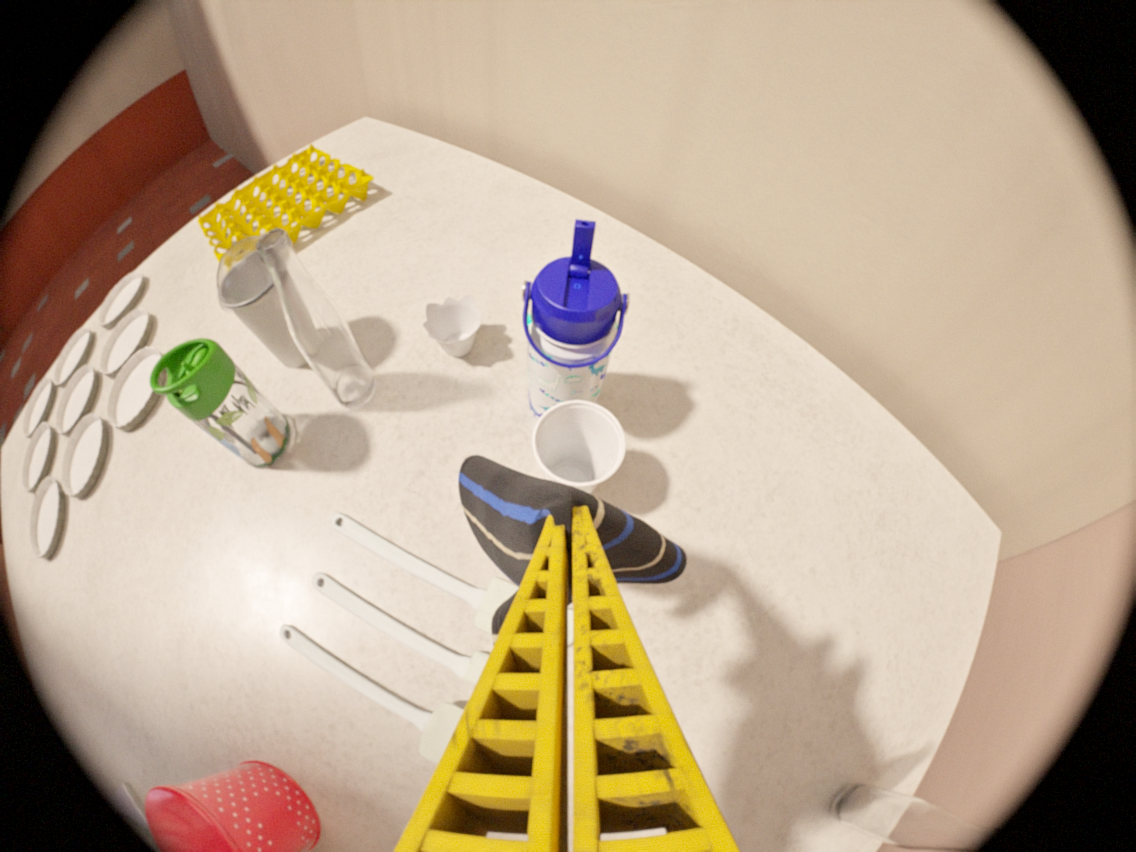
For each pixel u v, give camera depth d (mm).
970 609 337
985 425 396
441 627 327
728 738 288
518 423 425
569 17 415
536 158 684
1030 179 179
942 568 367
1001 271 274
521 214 589
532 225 577
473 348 465
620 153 568
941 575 362
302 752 247
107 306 469
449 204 596
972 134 208
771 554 376
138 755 176
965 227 285
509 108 624
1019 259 245
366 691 283
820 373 490
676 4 324
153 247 1874
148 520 324
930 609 342
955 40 146
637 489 401
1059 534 324
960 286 333
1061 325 229
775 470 420
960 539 386
